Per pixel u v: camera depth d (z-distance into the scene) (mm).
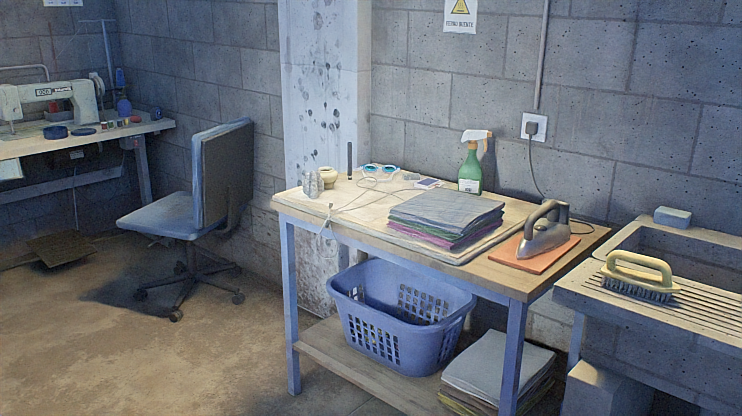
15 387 2339
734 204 1606
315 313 2851
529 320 2145
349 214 1850
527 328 2160
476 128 2078
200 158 2509
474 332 2331
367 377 2028
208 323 2782
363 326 2071
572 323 2032
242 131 2725
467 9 1977
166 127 3309
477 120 2066
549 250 1631
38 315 2838
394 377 2028
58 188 3410
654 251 1681
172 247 3564
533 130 1899
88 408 2228
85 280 3169
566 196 1922
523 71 1905
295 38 2440
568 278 1380
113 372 2432
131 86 3604
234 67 2888
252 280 3181
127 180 3824
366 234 1764
